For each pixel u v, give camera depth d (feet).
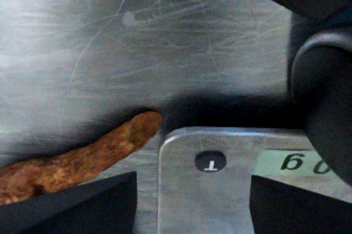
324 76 0.463
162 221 0.821
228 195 0.735
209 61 0.545
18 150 0.711
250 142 0.602
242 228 0.850
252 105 0.619
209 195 0.734
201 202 0.756
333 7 0.362
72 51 0.530
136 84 0.580
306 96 0.525
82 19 0.490
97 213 0.211
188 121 0.650
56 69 0.556
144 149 0.713
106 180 0.262
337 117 0.472
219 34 0.509
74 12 0.482
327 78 0.459
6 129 0.663
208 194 0.731
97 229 0.213
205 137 0.591
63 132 0.670
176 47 0.525
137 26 0.498
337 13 0.369
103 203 0.219
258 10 0.481
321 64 0.459
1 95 0.597
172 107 0.621
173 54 0.535
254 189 0.296
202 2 0.471
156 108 0.623
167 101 0.610
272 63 0.549
